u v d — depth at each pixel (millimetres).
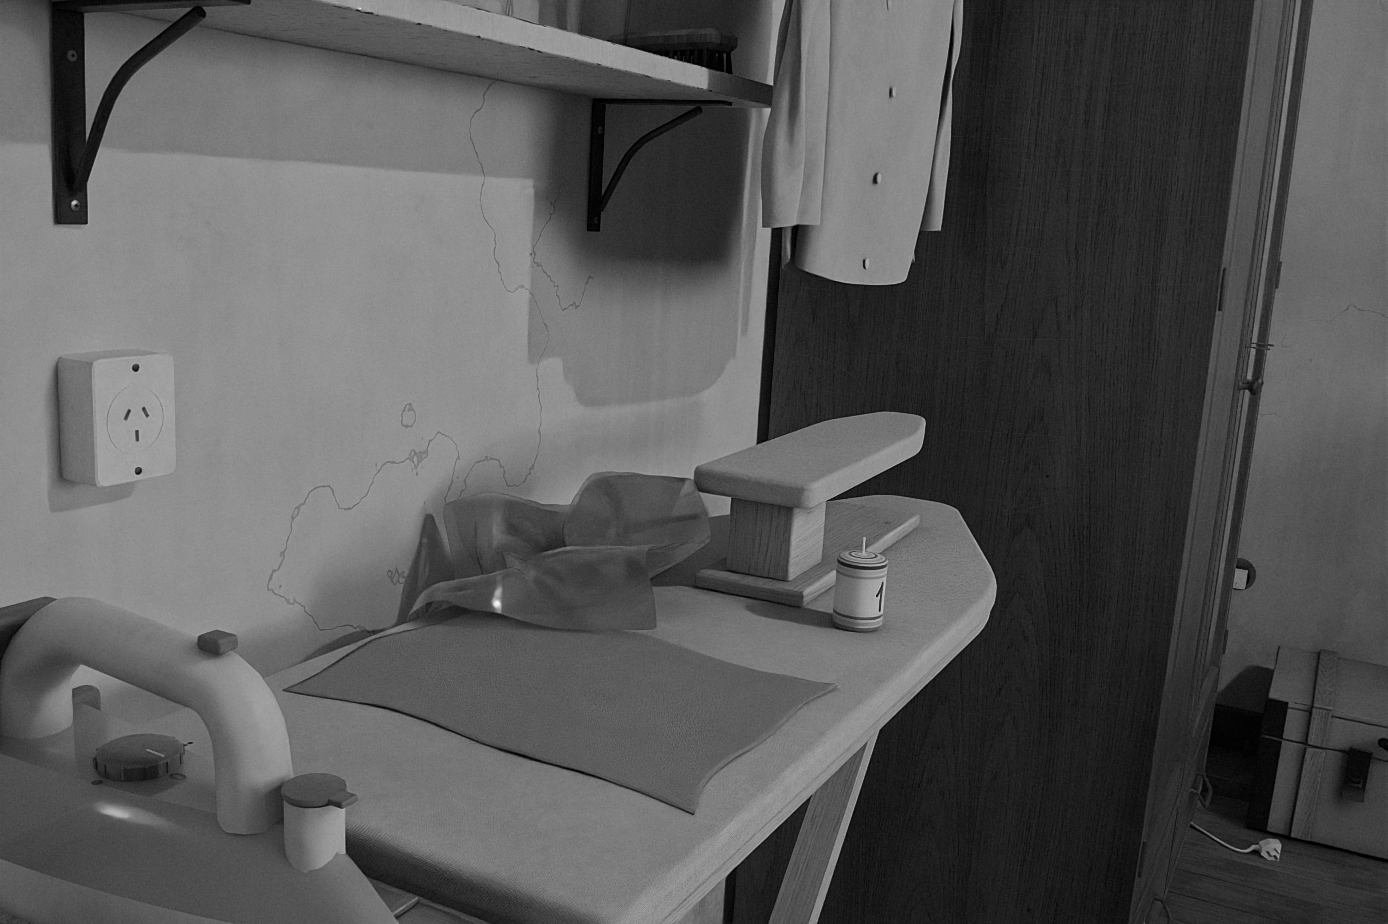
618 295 1367
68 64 754
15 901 559
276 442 959
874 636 1005
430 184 1072
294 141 931
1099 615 1553
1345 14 2668
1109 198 1476
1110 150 1467
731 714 831
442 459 1141
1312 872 2418
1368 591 2817
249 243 908
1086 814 1597
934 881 1709
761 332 1703
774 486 1047
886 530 1289
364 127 993
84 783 562
